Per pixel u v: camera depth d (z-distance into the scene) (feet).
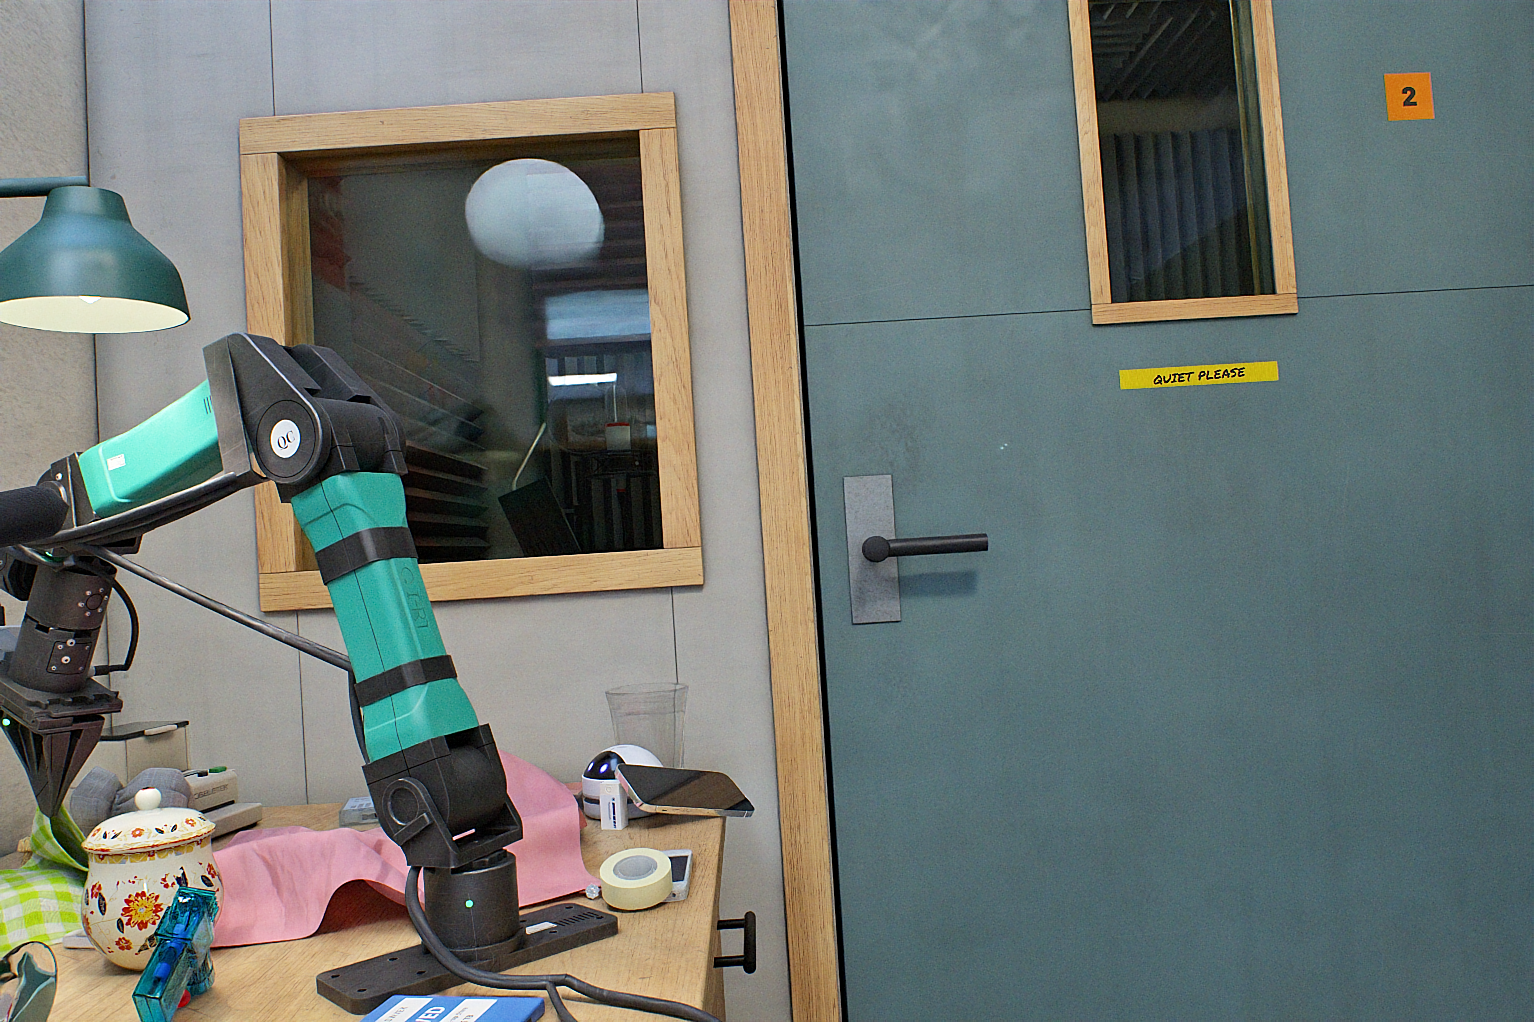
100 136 4.802
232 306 4.787
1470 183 4.882
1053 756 4.777
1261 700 4.797
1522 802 4.799
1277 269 4.837
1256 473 4.827
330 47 4.829
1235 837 4.777
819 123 4.848
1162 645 4.798
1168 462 4.823
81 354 4.696
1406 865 4.784
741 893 4.740
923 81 4.860
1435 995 4.768
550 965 2.594
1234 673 4.799
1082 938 4.754
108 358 4.773
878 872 4.751
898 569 4.793
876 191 4.842
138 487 2.952
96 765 4.057
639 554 4.740
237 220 4.799
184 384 4.774
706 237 4.826
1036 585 4.799
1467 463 4.842
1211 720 4.791
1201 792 4.781
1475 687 4.812
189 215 4.797
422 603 2.742
